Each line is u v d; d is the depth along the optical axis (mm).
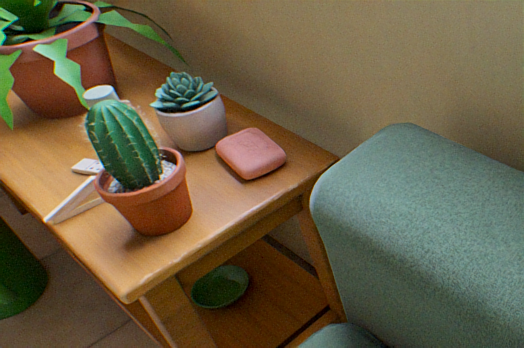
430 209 480
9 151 788
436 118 669
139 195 594
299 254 1237
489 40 549
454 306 443
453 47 586
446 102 641
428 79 640
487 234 454
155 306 644
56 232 663
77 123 841
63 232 658
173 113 757
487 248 443
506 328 415
